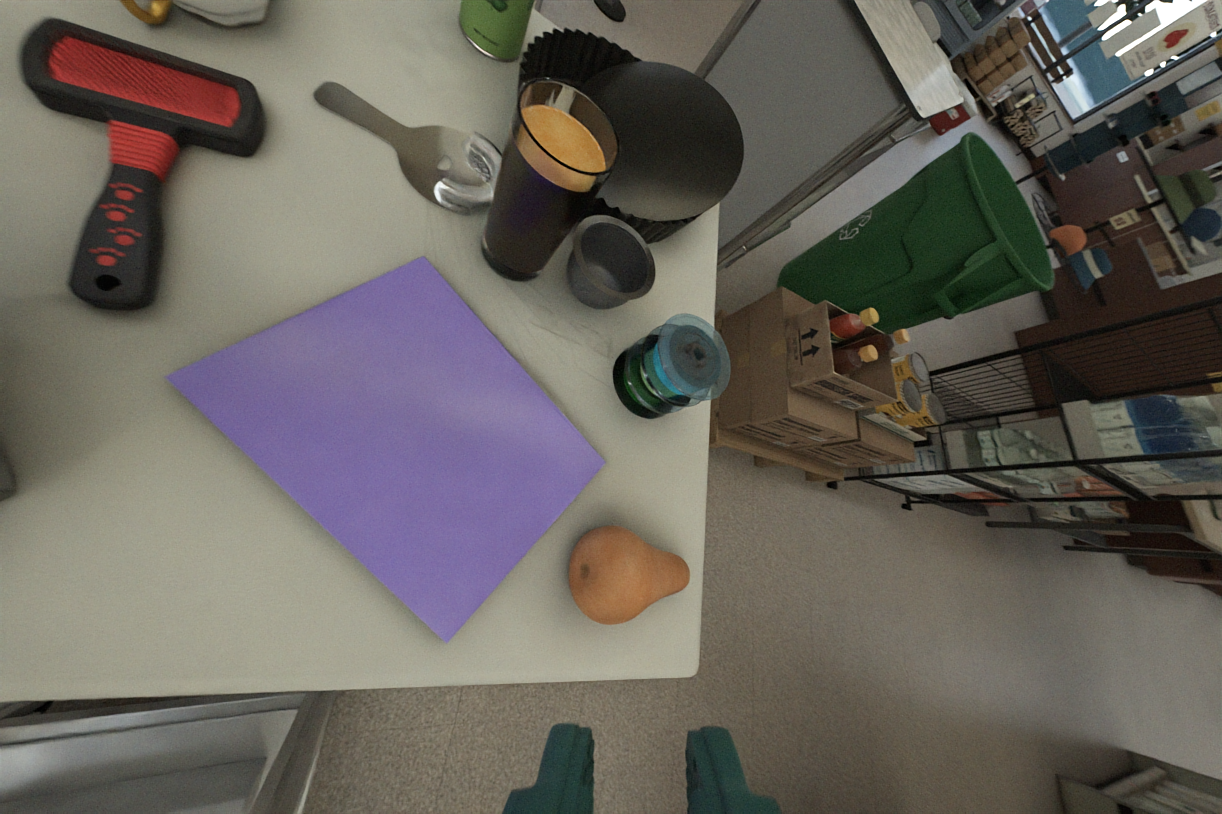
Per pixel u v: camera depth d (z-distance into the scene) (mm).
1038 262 1462
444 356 293
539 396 323
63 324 209
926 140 3960
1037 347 1207
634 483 358
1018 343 3656
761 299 1253
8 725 500
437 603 250
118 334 218
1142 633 3259
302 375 246
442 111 360
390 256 303
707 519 1310
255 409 231
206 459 222
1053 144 6785
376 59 341
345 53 328
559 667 286
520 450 303
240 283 251
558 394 343
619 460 357
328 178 295
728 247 1077
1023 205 1510
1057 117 6399
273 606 220
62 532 191
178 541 209
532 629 283
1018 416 3143
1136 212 2161
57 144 226
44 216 216
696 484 394
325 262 279
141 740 537
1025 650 2172
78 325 211
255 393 233
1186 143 6506
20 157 217
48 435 196
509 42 397
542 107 254
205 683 201
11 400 193
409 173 327
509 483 292
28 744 494
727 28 828
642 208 421
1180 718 3172
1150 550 2539
